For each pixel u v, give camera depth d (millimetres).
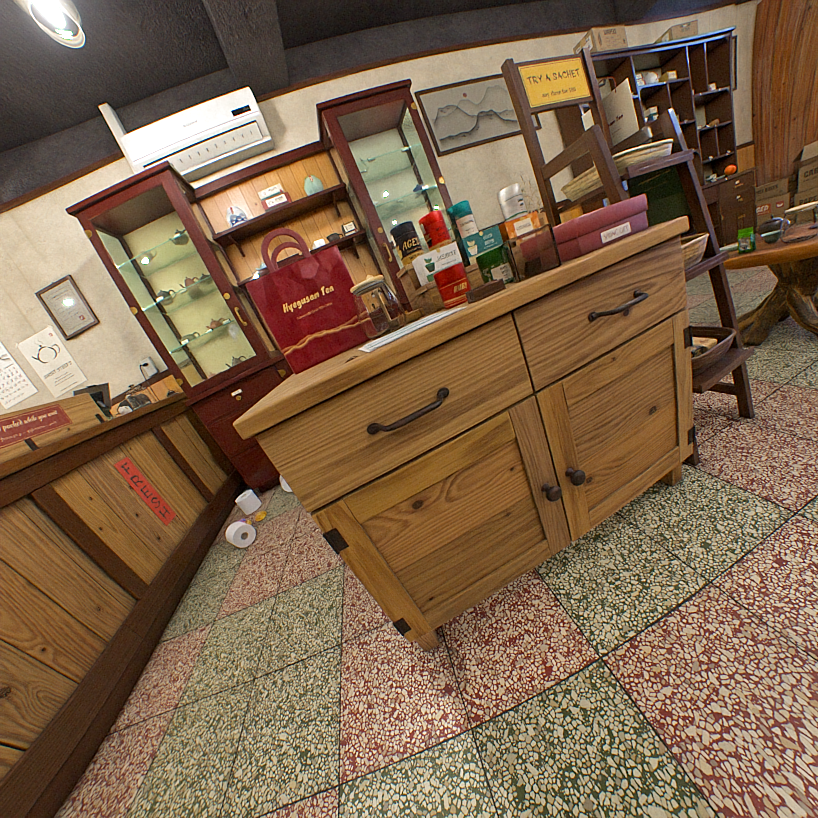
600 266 447
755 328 1088
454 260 664
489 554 569
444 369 433
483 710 489
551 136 2171
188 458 1675
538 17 1882
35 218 1425
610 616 545
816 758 295
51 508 815
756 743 317
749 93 2611
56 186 1409
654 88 2095
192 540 1370
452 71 1854
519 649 564
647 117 2257
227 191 1683
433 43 1765
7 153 1313
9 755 530
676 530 635
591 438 566
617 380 548
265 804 451
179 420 1753
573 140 2118
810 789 283
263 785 480
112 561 934
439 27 1743
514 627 609
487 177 2128
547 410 507
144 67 1280
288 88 1622
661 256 496
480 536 549
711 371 724
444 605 564
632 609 537
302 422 395
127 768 582
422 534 509
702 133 2420
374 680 615
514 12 1831
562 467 554
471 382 451
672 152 676
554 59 714
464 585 574
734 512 600
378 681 610
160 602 1033
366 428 423
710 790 303
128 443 1285
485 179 2128
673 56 2115
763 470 647
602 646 504
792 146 2551
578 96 760
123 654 803
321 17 1447
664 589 540
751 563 497
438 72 1833
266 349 1705
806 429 676
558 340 476
